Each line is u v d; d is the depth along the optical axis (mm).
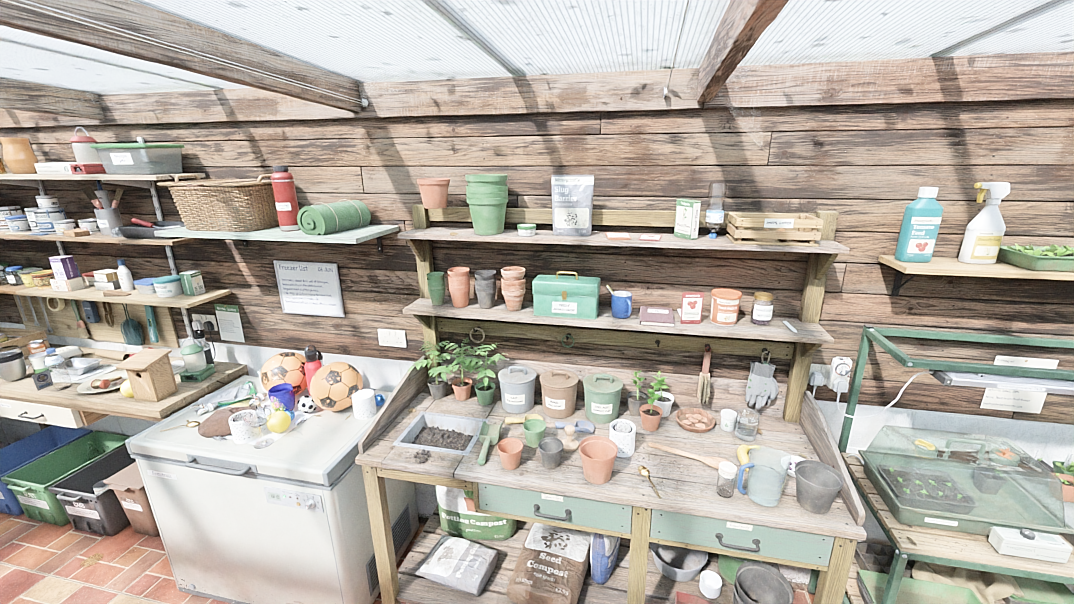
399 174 1969
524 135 1819
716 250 1775
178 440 1851
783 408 1866
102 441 2874
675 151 1703
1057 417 1685
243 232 1885
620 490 1481
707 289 1826
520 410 1918
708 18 1136
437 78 1803
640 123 1702
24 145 2213
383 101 1859
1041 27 1185
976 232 1488
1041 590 1749
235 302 2375
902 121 1525
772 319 1754
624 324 1714
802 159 1621
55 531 2463
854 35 1257
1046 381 1366
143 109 2117
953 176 1538
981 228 1479
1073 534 1395
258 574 1920
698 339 1856
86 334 2628
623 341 1929
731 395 1897
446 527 2160
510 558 2046
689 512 1411
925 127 1516
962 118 1487
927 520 1454
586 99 1689
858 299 1715
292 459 1729
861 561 1862
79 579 2182
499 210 1751
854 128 1560
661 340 1892
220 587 2006
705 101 1601
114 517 2417
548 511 1552
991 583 1740
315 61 1562
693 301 1685
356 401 1961
